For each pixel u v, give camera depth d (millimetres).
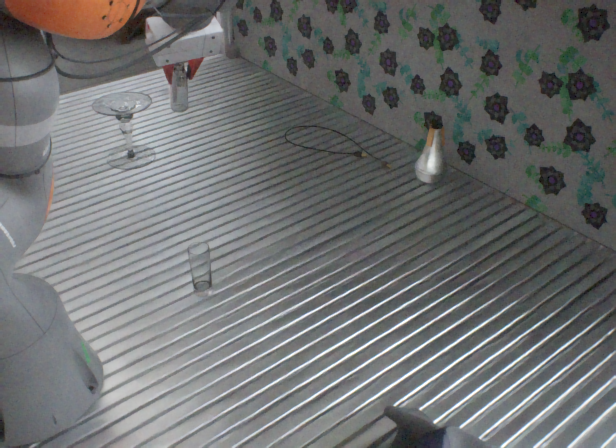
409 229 1546
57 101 805
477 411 1118
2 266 908
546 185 1561
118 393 1143
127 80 2239
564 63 1412
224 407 1120
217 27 1177
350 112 2035
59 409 1066
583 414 1114
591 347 1242
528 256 1466
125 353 1230
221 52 2436
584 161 1459
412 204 1633
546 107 1485
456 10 1583
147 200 1641
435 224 1564
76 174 1736
